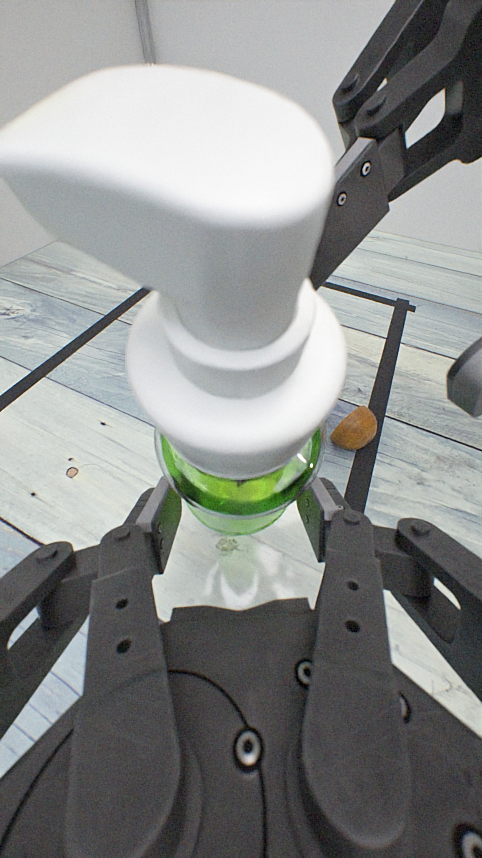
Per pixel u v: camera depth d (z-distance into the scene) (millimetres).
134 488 301
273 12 540
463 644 63
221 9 565
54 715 201
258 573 258
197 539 273
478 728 204
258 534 278
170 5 590
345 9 503
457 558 69
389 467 326
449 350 454
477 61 65
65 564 74
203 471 53
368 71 80
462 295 555
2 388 376
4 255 555
